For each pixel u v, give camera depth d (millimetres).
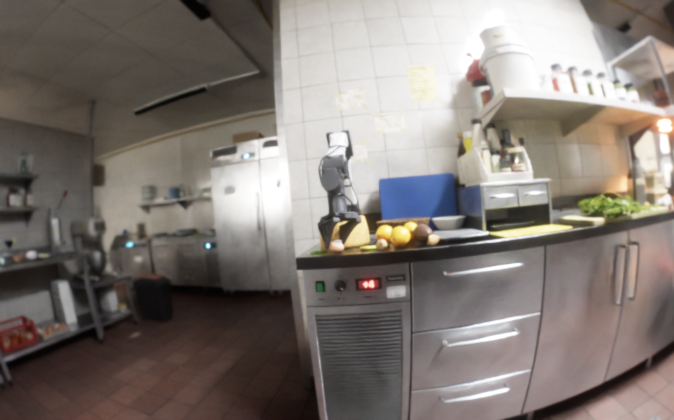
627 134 1060
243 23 2037
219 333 2464
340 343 908
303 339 1516
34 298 1705
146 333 2353
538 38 1228
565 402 856
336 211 860
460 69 1337
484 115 1151
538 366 777
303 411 1309
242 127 4352
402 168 1410
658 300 640
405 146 1405
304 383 1524
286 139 1505
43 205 1959
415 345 859
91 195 2668
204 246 3740
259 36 2286
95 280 2172
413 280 858
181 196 4357
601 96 839
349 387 909
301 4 1473
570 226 786
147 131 4270
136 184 4760
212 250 3722
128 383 1426
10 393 785
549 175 1267
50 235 2033
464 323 831
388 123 1414
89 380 1330
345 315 904
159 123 4033
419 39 1368
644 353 647
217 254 3707
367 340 888
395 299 868
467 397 795
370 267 879
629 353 674
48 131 1980
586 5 1291
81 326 1808
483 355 819
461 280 832
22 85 1611
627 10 1041
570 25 1162
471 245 782
